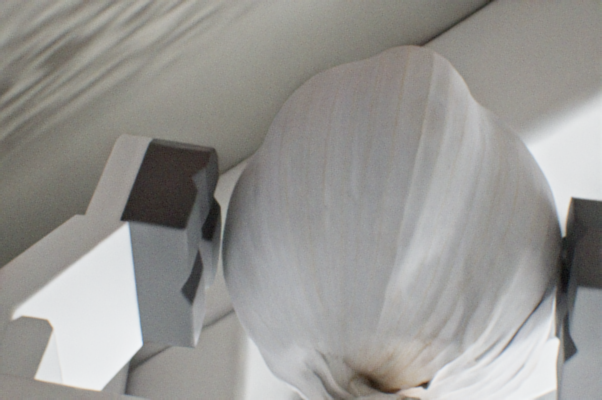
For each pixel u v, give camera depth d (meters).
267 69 0.294
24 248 0.338
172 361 0.277
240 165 0.309
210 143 0.310
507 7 0.270
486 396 0.139
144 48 0.292
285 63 0.293
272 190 0.135
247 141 0.309
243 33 0.288
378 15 0.283
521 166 0.138
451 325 0.131
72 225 0.133
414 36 0.286
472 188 0.133
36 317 0.120
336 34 0.287
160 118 0.305
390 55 0.139
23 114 0.307
